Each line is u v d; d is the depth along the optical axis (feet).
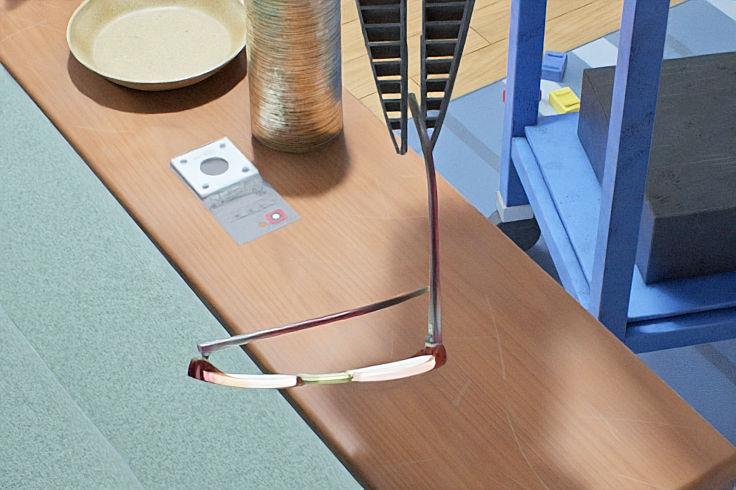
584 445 3.640
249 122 4.415
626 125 5.494
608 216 5.780
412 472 3.588
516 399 3.735
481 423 3.685
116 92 4.506
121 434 3.402
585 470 3.591
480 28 8.706
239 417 3.436
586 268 6.378
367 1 3.253
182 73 4.541
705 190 6.190
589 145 6.772
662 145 6.371
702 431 3.667
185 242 4.092
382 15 3.226
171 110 4.451
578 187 6.705
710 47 8.566
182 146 4.347
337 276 4.009
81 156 4.343
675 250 6.220
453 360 3.818
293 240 4.097
